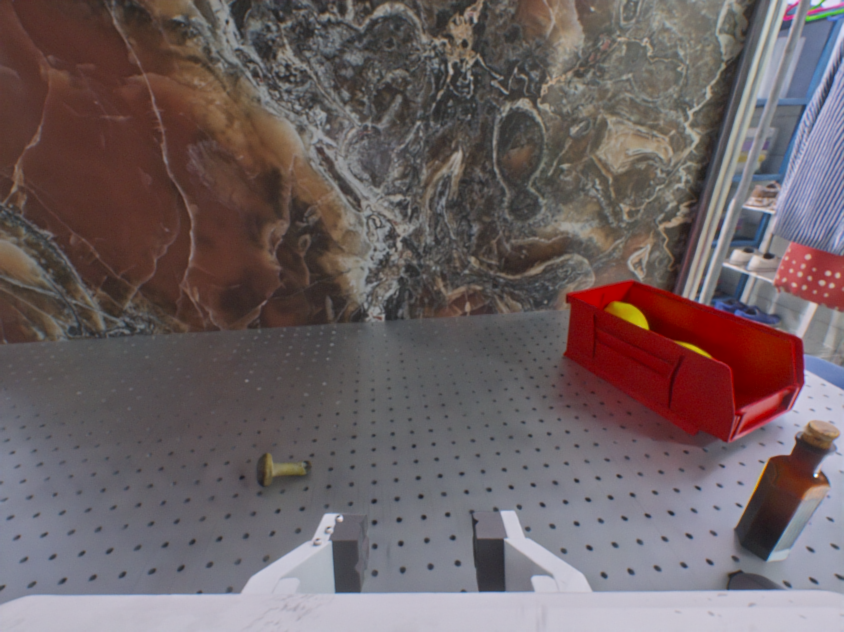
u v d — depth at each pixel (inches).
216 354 27.59
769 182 91.06
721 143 28.27
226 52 23.26
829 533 14.72
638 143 28.07
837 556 13.93
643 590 13.01
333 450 19.02
